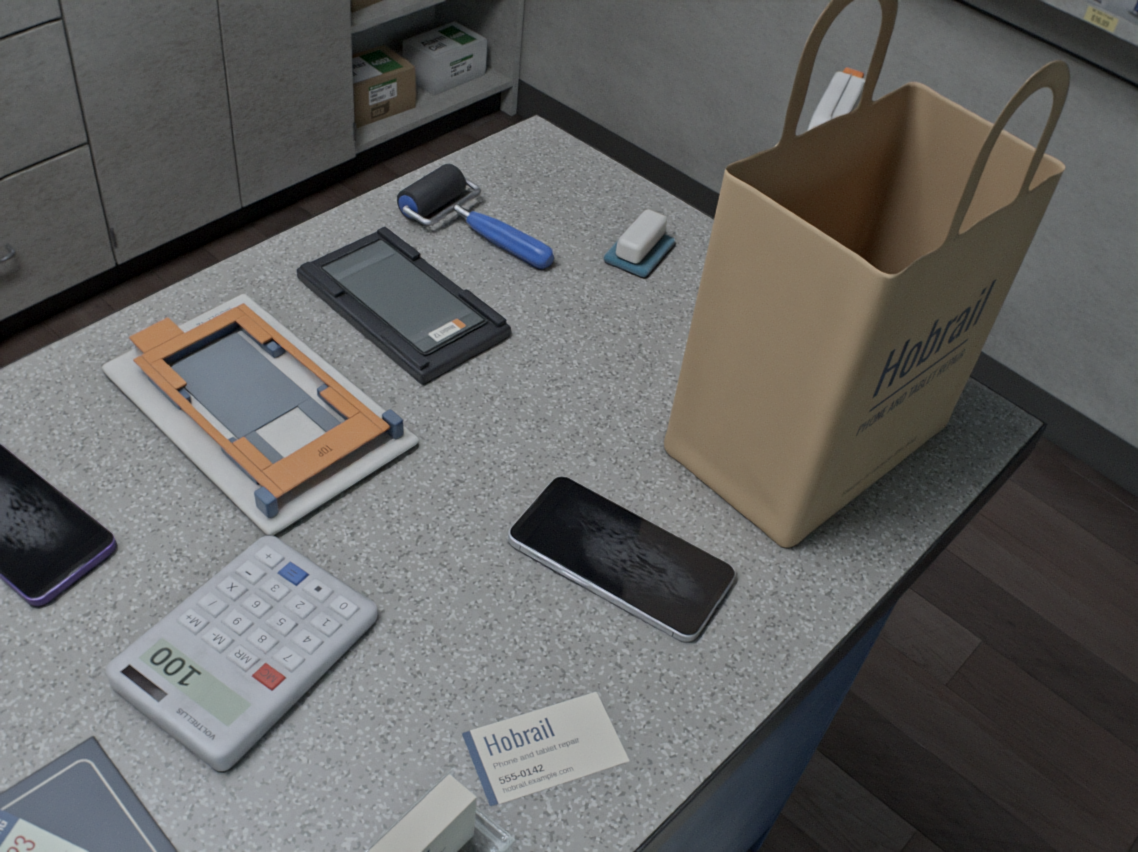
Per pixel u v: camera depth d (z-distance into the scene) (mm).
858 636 778
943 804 1660
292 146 2368
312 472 778
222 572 724
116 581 728
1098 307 2014
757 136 2387
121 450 806
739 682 720
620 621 745
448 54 2669
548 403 879
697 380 786
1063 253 2013
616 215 1059
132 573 734
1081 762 1727
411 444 826
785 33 2205
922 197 822
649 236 992
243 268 958
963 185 790
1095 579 1992
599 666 719
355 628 707
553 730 684
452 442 841
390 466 820
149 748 650
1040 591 1962
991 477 867
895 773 1691
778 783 1280
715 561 776
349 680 695
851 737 1730
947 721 1763
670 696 708
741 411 766
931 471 865
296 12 2170
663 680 716
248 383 847
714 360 764
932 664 1836
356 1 2368
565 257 1007
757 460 776
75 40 1853
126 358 857
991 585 1963
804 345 692
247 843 616
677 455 842
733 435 784
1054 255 2028
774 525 793
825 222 818
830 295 657
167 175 2167
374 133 2581
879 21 2045
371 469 805
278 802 635
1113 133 1834
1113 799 1684
